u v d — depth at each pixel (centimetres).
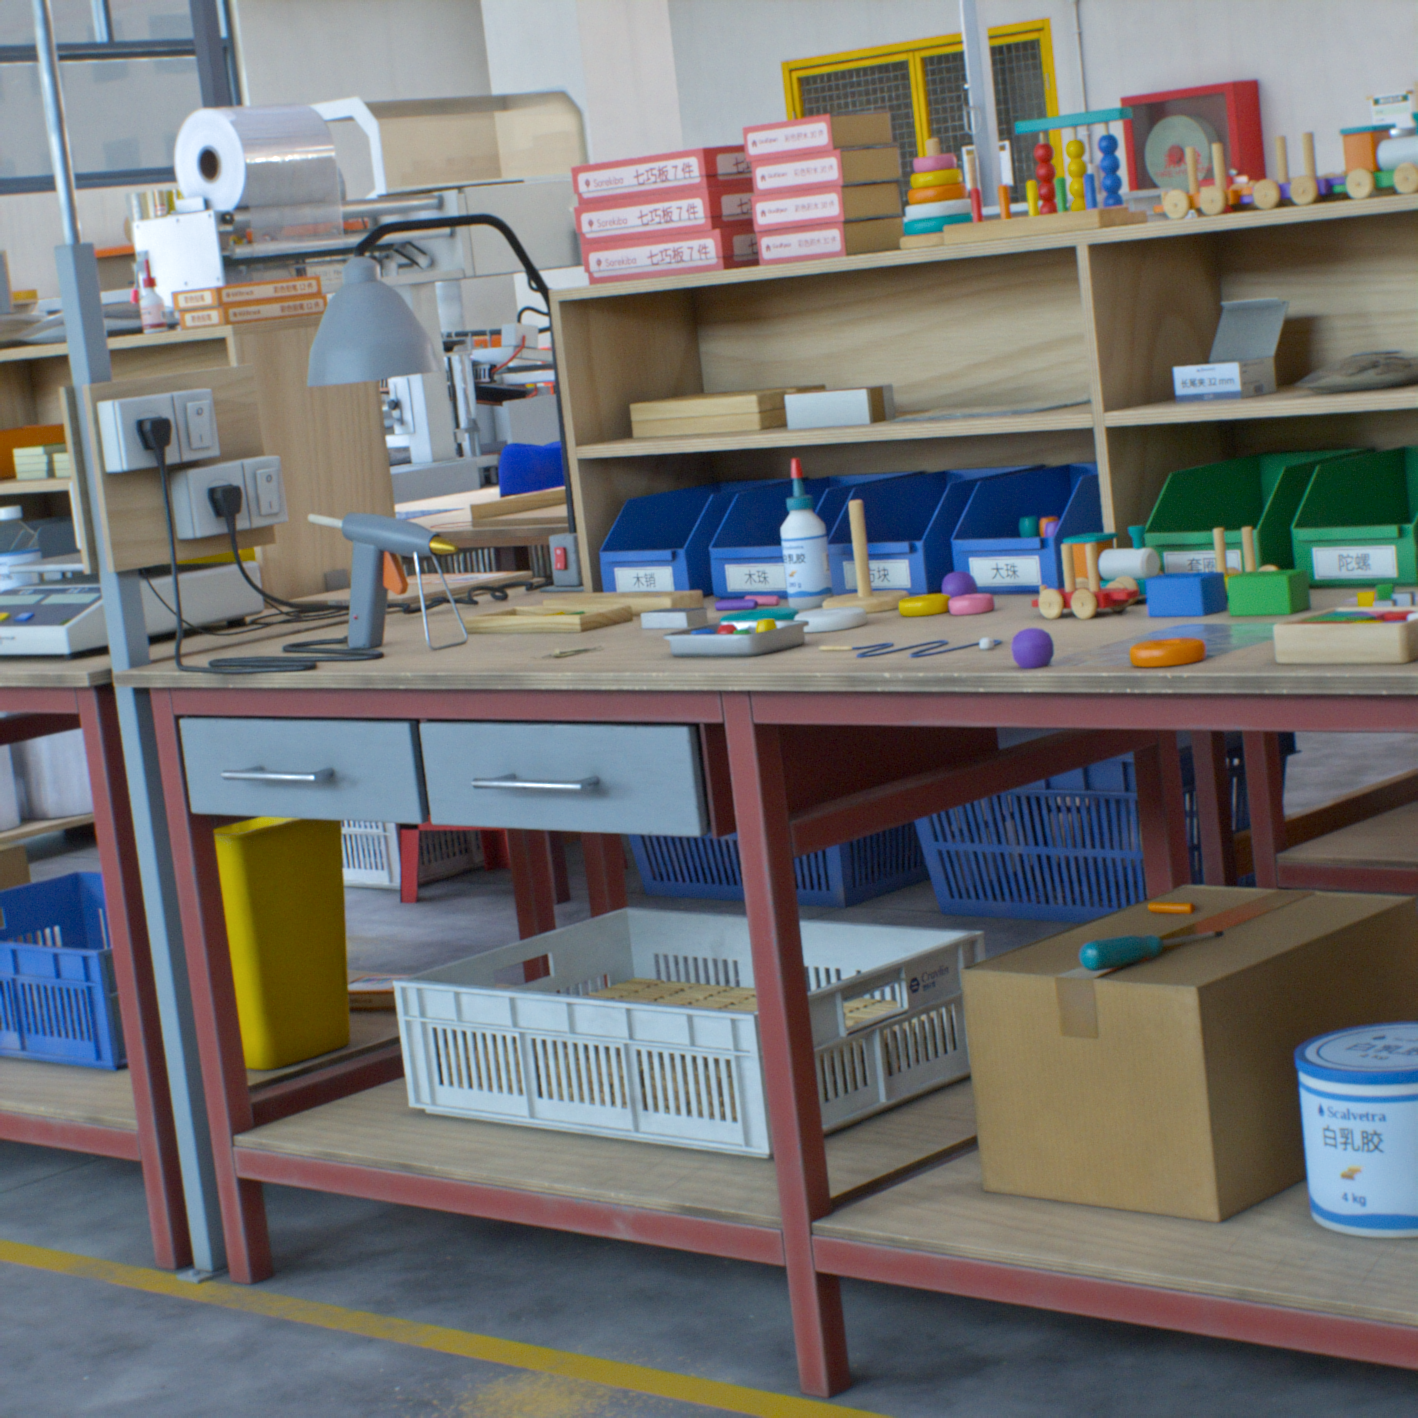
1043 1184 345.5
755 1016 369.8
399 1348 382.9
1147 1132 335.0
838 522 397.4
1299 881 511.1
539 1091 400.7
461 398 894.6
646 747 350.3
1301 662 296.1
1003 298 403.4
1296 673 291.1
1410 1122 317.8
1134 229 358.7
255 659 398.7
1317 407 347.1
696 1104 379.5
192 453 409.2
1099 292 364.9
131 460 402.4
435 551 388.7
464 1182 383.2
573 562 442.0
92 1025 455.3
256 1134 411.3
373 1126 408.7
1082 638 332.2
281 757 391.4
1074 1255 326.3
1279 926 352.2
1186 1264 319.6
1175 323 375.5
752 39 1790.3
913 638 348.1
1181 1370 346.3
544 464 654.9
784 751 355.6
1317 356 375.2
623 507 424.9
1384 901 358.2
